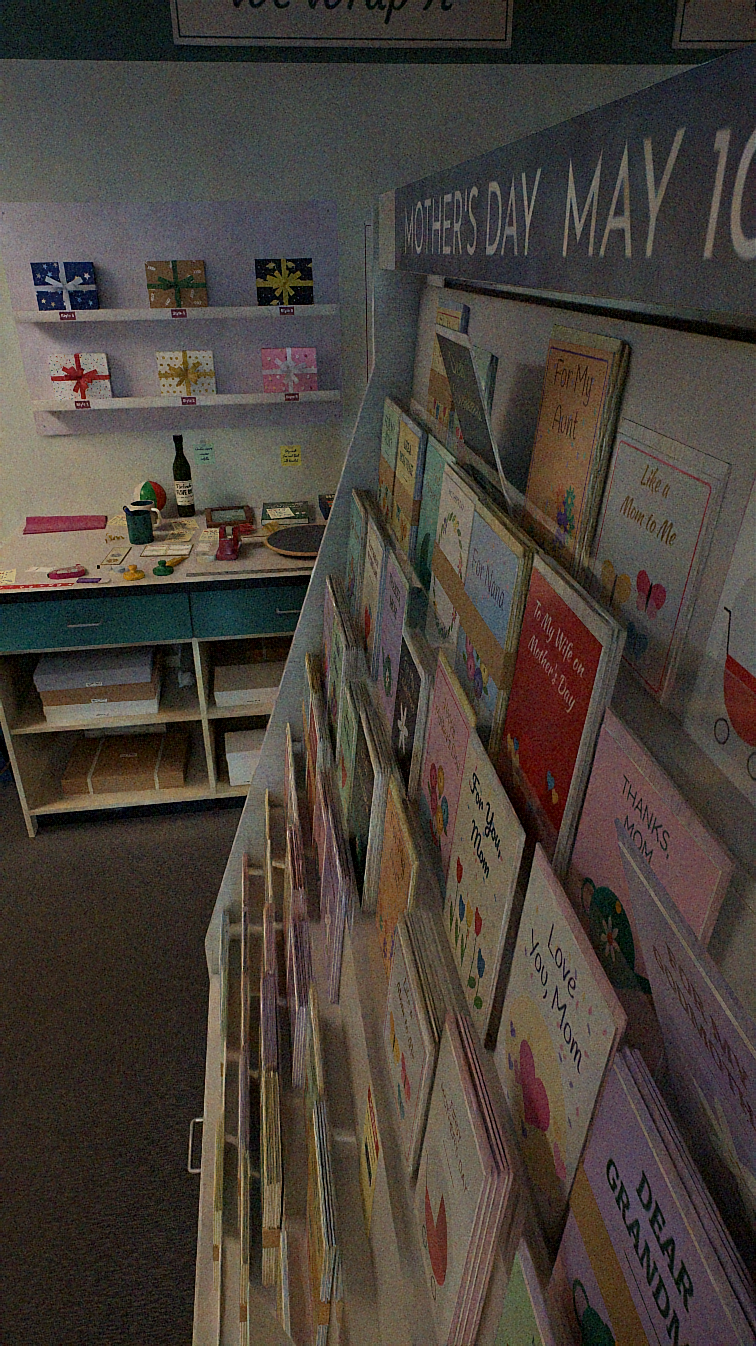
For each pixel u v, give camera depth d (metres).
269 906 1.238
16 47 2.513
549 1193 0.484
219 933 1.666
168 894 2.614
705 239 0.336
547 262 0.511
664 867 0.409
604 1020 0.413
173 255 2.798
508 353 0.791
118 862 2.755
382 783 0.843
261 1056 1.025
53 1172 1.833
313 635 1.403
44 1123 1.936
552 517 0.649
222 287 2.861
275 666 2.955
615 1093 0.380
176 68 2.586
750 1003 0.356
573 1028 0.450
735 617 0.420
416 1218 0.623
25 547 2.815
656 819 0.418
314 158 2.740
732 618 0.422
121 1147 1.881
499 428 0.817
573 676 0.507
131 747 3.068
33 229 2.713
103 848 2.821
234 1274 1.090
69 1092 2.006
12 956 2.395
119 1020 2.189
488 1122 0.475
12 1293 1.625
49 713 2.728
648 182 0.379
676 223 0.357
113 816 2.955
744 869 0.362
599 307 0.682
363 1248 0.736
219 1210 1.113
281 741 1.487
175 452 3.095
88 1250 1.690
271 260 2.803
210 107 2.642
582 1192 0.415
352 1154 0.812
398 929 0.707
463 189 0.690
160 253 2.791
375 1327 0.683
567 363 0.623
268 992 1.093
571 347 0.616
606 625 0.467
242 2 2.527
